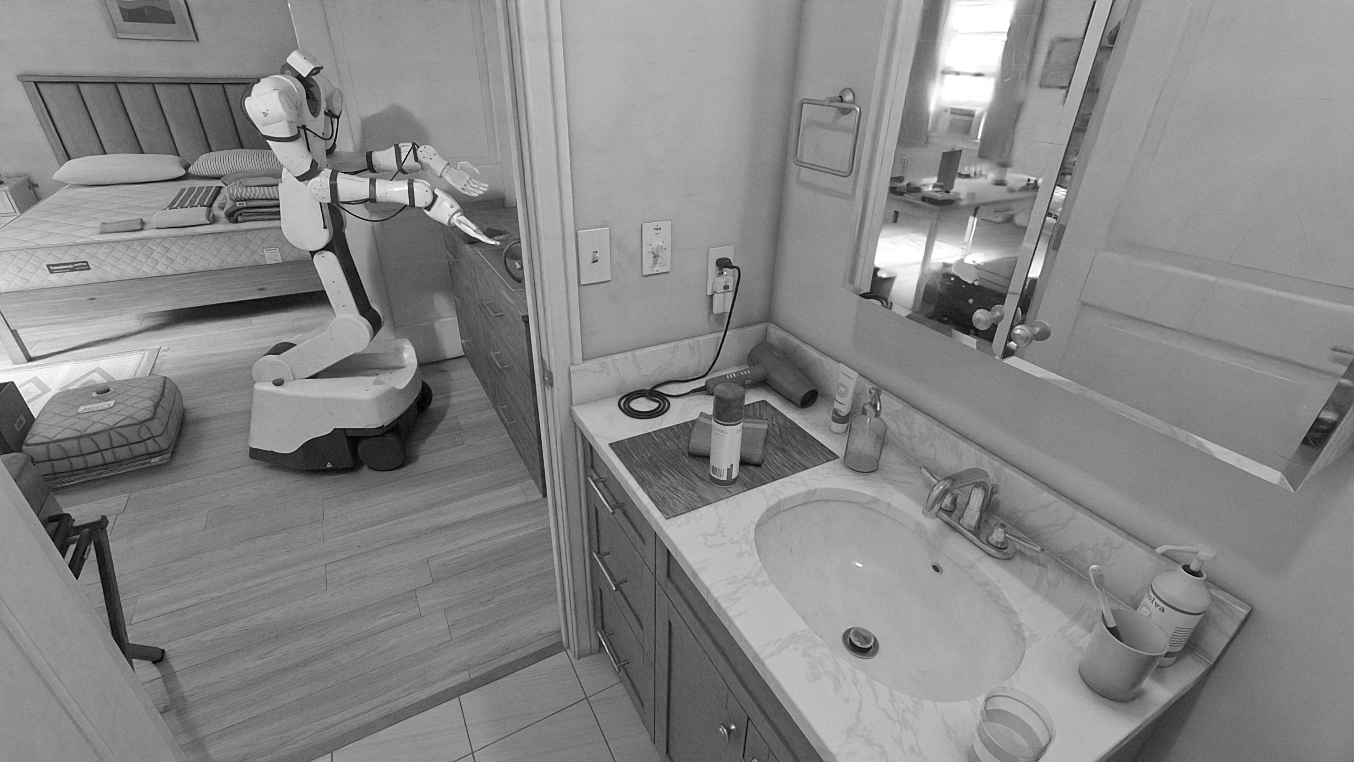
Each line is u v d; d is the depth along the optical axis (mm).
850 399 1266
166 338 3598
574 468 1471
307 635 1841
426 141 2930
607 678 1737
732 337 1526
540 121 1096
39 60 4284
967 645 993
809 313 1444
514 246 2463
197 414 2891
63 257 3204
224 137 4878
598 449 1266
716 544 1007
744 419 1306
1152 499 874
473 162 3089
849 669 810
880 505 1128
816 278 1396
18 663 930
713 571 955
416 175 2965
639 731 1606
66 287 3237
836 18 1185
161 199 4013
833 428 1311
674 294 1409
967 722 751
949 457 1145
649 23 1123
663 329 1437
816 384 1444
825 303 1388
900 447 1250
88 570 2046
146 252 3356
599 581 1588
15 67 4245
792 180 1396
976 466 1097
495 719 1626
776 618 879
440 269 3214
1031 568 978
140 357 3370
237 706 1644
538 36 1034
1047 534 1004
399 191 2123
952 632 1022
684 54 1180
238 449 2656
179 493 2396
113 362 3314
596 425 1313
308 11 2505
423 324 3286
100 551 1527
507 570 2083
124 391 2659
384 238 3011
